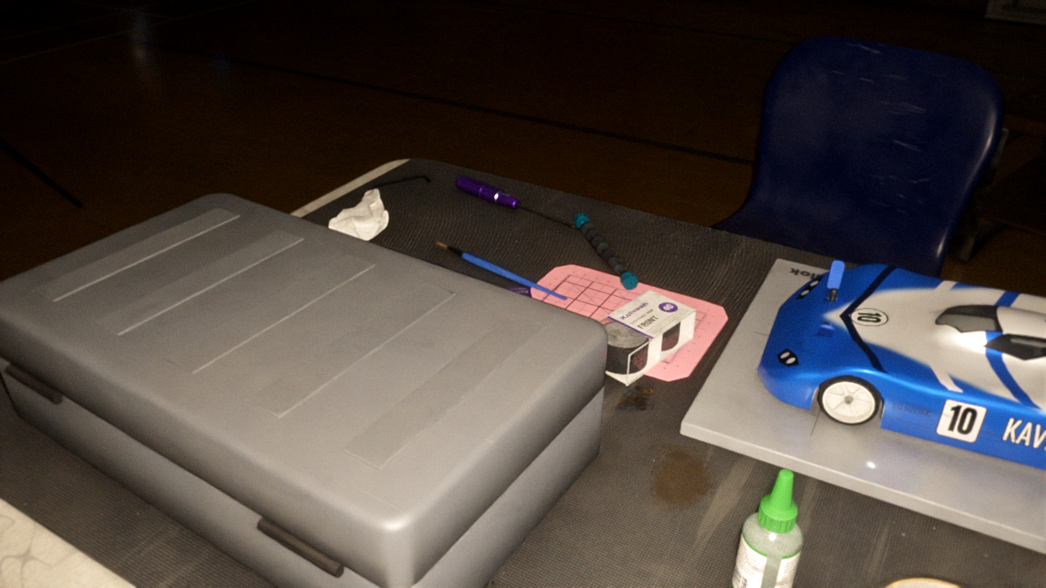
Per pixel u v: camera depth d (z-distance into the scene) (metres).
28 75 3.969
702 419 0.620
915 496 0.552
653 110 3.544
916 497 0.552
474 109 3.543
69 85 3.831
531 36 4.617
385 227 0.919
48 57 4.240
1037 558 0.522
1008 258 2.424
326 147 3.162
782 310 0.725
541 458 0.513
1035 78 3.985
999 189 2.448
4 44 4.464
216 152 3.116
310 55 4.271
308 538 0.445
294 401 0.479
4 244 2.478
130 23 4.868
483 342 0.531
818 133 1.522
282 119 3.432
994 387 0.569
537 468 0.513
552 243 0.887
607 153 3.118
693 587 0.503
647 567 0.516
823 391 0.608
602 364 0.553
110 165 3.006
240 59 4.202
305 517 0.436
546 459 0.520
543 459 0.516
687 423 0.616
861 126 1.474
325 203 0.981
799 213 1.572
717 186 2.860
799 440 0.600
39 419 0.605
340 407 0.477
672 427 0.630
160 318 0.556
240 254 0.631
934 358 0.601
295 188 2.834
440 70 4.044
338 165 3.009
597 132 3.308
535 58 4.233
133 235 0.660
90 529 0.540
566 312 0.565
